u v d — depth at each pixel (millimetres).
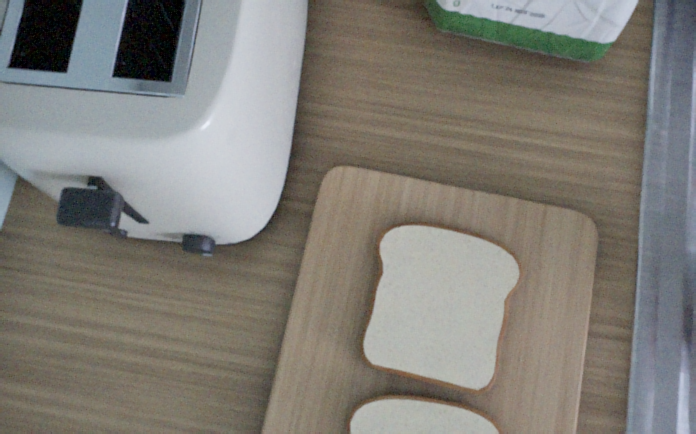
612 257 515
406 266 484
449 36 565
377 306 476
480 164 535
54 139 340
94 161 350
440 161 535
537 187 530
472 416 456
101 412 485
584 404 486
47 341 498
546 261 498
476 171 533
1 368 493
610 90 551
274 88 430
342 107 548
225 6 356
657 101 544
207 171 366
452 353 467
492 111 547
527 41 528
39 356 496
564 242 501
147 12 387
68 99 343
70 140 339
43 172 368
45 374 492
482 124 544
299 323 486
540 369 477
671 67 554
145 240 519
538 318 487
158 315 503
